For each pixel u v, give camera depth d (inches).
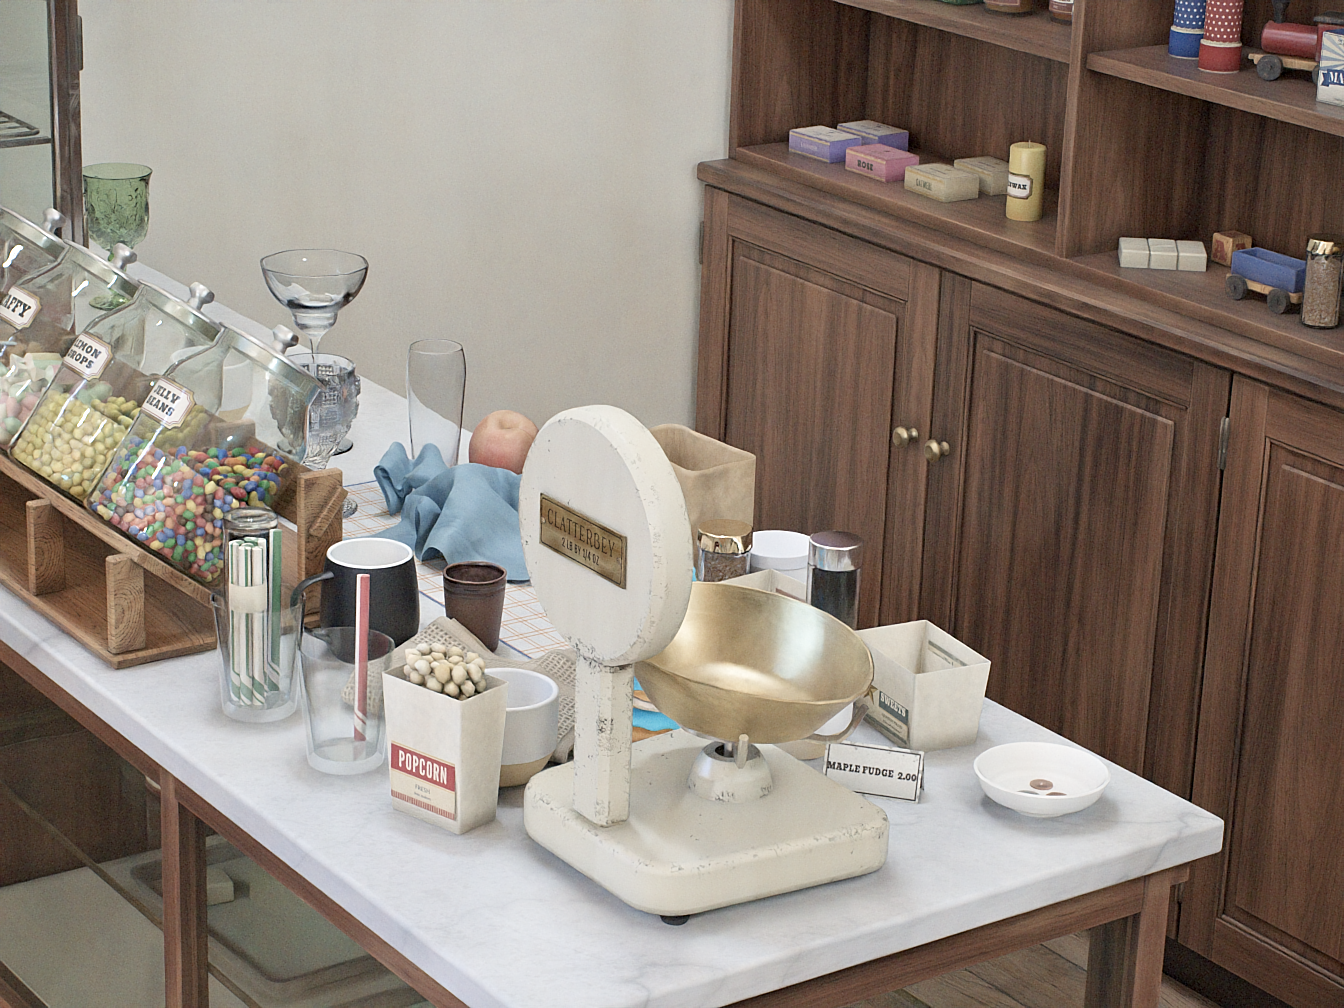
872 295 172.22
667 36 179.59
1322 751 149.05
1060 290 158.29
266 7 164.04
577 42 176.09
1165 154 162.94
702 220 184.97
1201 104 163.41
